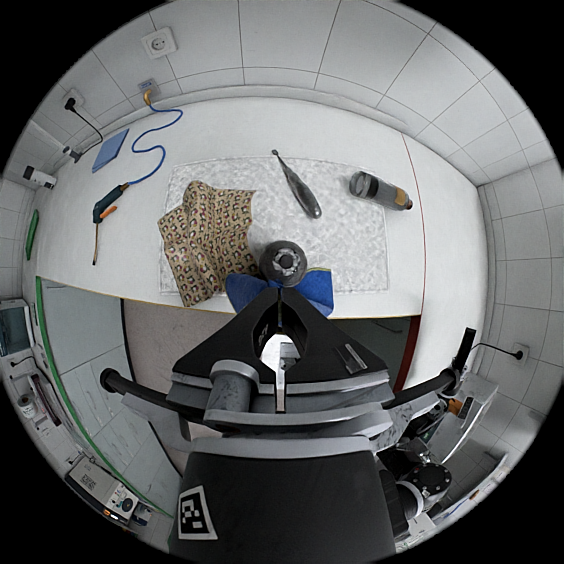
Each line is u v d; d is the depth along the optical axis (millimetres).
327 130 313
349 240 313
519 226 189
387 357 469
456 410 152
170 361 1140
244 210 270
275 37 104
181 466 1120
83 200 251
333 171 310
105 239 269
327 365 57
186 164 283
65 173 219
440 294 345
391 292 328
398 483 98
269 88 266
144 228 282
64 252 245
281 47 135
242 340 70
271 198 300
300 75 224
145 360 1115
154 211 283
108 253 272
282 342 738
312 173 306
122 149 263
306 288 302
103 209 257
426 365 346
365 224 316
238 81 240
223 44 108
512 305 242
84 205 253
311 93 276
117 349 893
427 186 340
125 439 582
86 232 259
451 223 350
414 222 333
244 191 285
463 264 357
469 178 370
